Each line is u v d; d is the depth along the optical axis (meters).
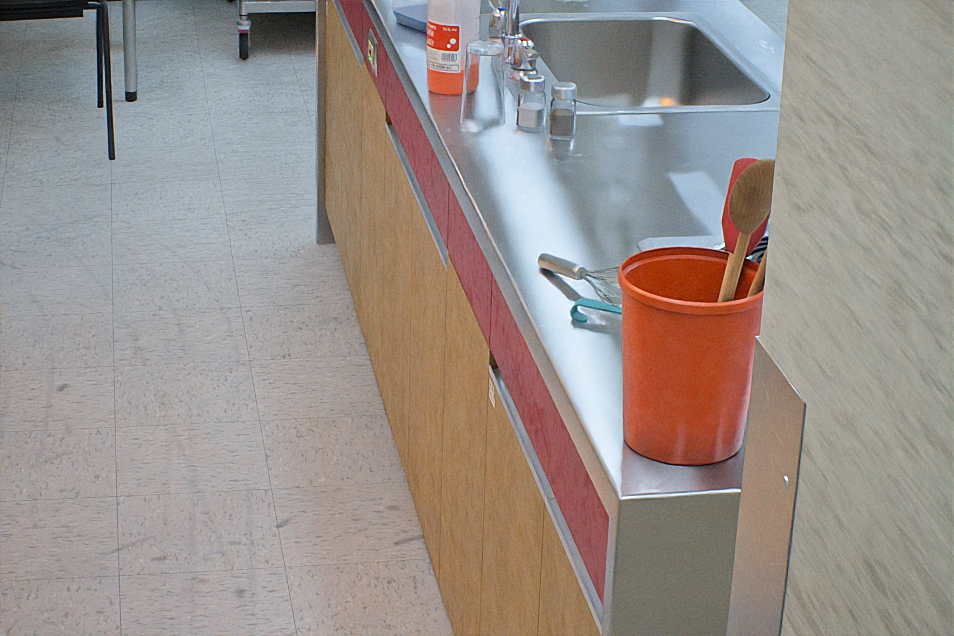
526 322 2.450
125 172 5.623
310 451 4.083
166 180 5.570
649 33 3.781
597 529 2.210
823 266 1.112
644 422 2.081
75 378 4.364
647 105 3.818
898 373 1.006
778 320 1.195
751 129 3.154
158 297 4.798
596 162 2.978
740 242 1.959
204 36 6.963
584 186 2.877
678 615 2.084
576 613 2.333
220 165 5.699
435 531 3.424
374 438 4.147
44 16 5.667
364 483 3.964
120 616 3.472
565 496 2.370
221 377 4.395
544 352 2.350
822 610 1.132
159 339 4.572
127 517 3.801
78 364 4.432
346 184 4.588
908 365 0.993
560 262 2.524
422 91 3.284
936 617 0.965
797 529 1.173
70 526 3.759
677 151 3.039
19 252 5.040
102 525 3.768
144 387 4.335
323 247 5.133
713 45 3.624
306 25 7.130
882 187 1.018
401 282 3.724
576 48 3.766
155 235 5.177
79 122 6.034
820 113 1.106
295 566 3.657
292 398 4.310
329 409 4.266
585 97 3.799
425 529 3.544
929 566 0.973
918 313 0.977
